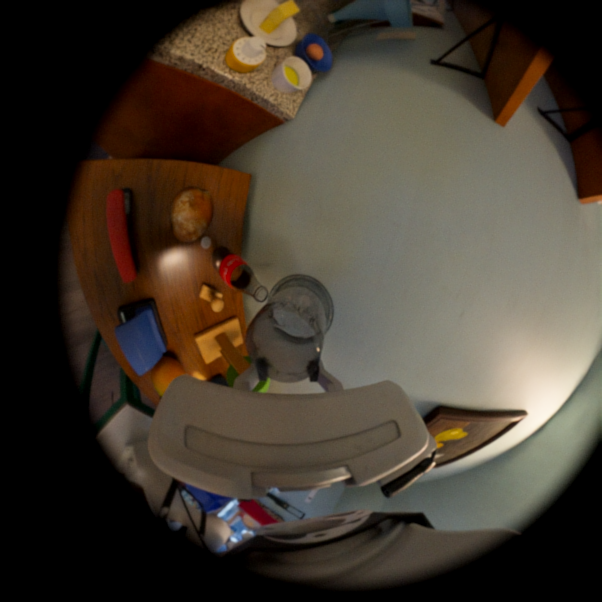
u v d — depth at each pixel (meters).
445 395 0.200
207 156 0.270
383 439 0.057
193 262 0.184
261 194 0.276
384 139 0.158
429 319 0.193
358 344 0.251
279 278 0.297
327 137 0.188
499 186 0.104
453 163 0.129
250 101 0.102
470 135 0.097
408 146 0.148
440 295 0.180
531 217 0.082
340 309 0.250
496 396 0.143
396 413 0.077
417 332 0.204
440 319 0.186
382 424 0.069
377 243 0.202
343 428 0.062
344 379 0.289
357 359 0.260
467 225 0.145
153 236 0.077
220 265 0.198
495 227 0.124
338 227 0.220
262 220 0.287
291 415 0.062
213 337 0.246
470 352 0.170
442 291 0.178
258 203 0.285
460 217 0.147
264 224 0.287
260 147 0.253
